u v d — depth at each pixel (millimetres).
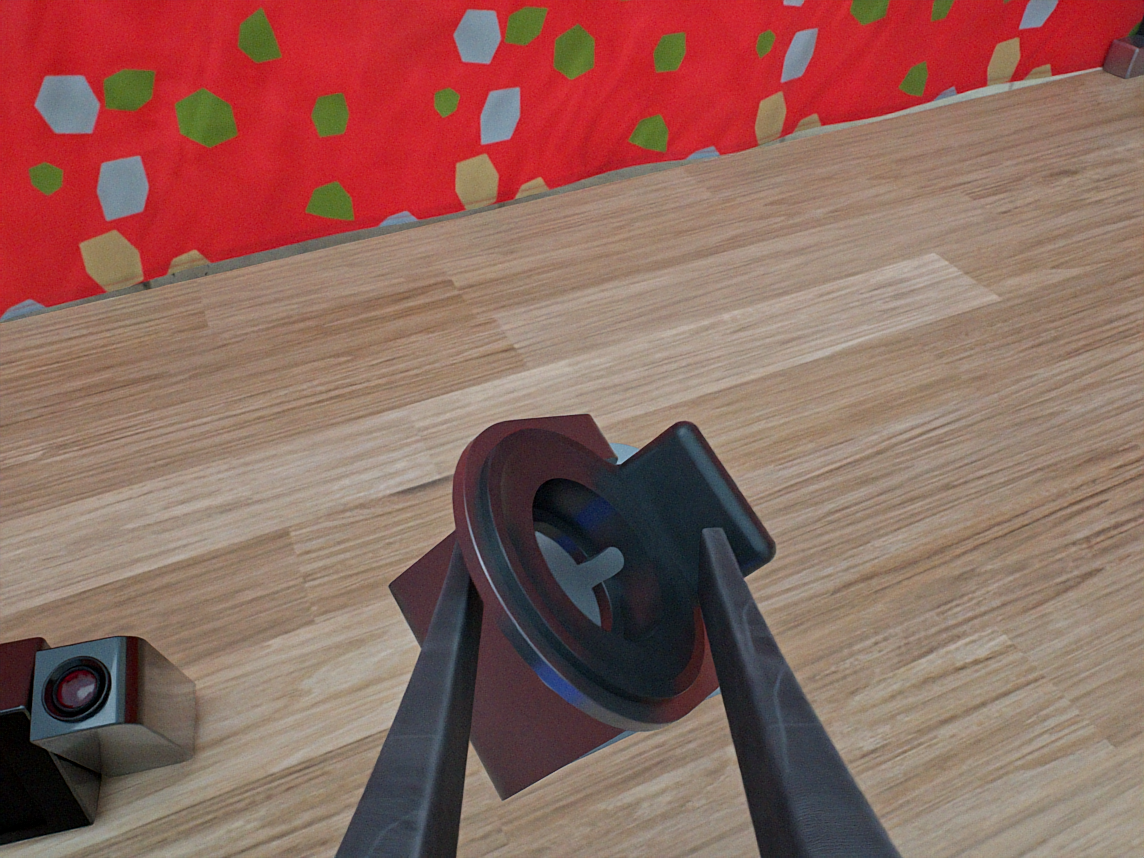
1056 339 517
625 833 313
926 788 322
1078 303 543
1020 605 380
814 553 404
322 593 394
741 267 582
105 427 480
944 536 410
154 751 313
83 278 566
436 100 589
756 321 538
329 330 541
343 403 490
